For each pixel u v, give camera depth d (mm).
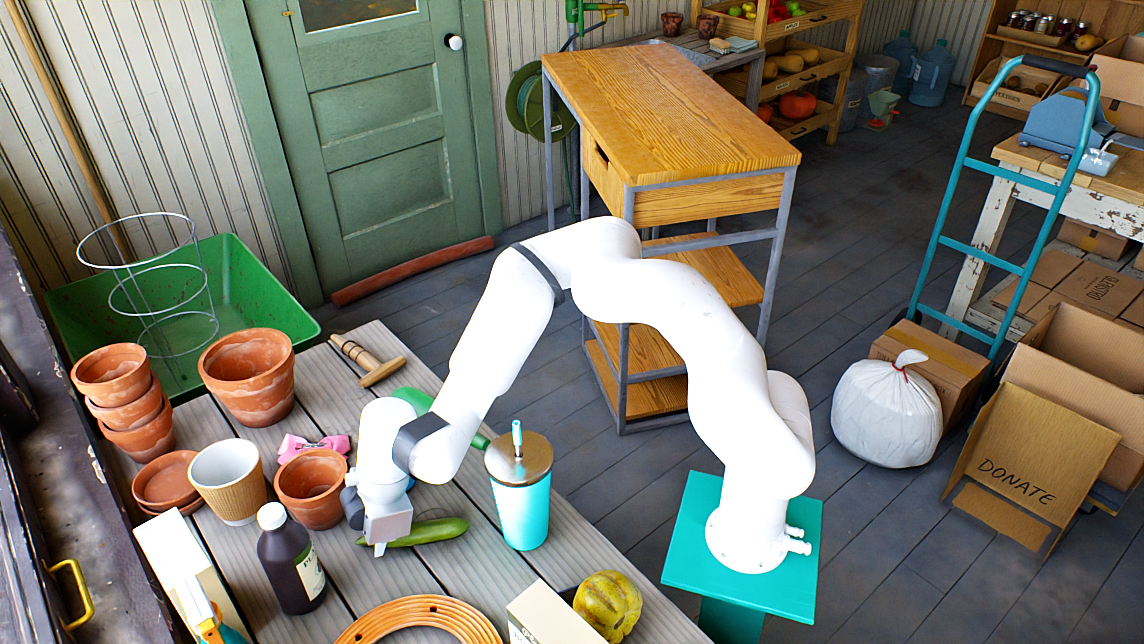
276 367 1272
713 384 826
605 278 795
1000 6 4592
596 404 2615
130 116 2331
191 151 2498
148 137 2392
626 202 1952
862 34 4952
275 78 2573
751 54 3333
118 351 1223
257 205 2736
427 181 3195
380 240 3169
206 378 1250
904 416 2215
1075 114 2252
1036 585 2033
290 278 2964
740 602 1042
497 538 1148
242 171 2642
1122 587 2027
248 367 1379
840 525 2195
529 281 862
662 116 2210
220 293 2414
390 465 1004
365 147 2922
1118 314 2643
